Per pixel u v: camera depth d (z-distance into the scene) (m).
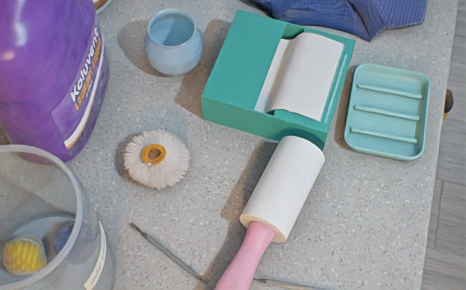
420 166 0.750
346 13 0.841
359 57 0.820
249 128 0.759
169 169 0.721
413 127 0.769
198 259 0.698
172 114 0.781
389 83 0.797
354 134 0.764
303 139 0.706
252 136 0.767
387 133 0.765
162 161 0.723
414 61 0.817
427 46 0.828
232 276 0.652
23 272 0.668
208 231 0.713
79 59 0.675
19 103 0.628
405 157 0.737
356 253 0.702
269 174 0.693
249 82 0.742
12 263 0.663
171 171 0.719
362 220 0.719
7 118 0.659
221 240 0.708
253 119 0.739
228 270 0.657
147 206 0.726
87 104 0.726
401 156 0.738
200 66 0.813
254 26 0.778
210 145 0.762
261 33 0.773
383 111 0.773
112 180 0.741
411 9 0.824
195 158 0.754
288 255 0.701
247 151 0.758
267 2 0.841
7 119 0.661
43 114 0.652
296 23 0.840
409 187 0.738
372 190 0.736
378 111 0.773
